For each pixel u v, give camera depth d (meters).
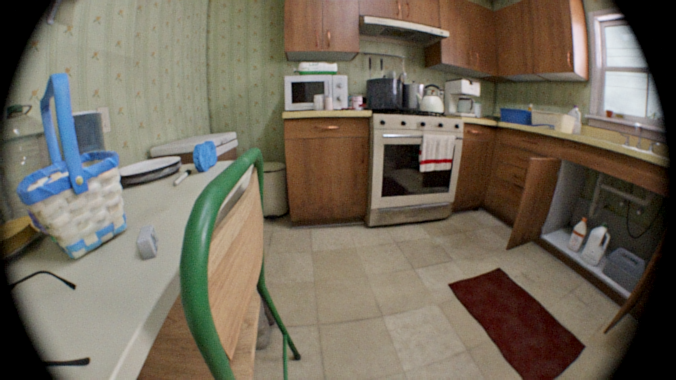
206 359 0.140
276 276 1.224
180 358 0.315
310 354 0.755
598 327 0.511
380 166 1.540
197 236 0.137
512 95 1.877
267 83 1.843
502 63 1.643
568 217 1.248
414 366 0.672
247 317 0.452
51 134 0.184
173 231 0.263
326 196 1.654
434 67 1.881
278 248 1.502
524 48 1.328
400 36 1.732
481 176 1.794
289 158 1.524
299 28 1.453
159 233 0.255
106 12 0.481
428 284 1.120
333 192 1.651
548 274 0.993
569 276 0.916
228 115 1.886
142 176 0.456
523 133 1.357
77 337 0.083
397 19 1.504
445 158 1.515
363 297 1.067
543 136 1.168
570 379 0.378
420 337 0.802
